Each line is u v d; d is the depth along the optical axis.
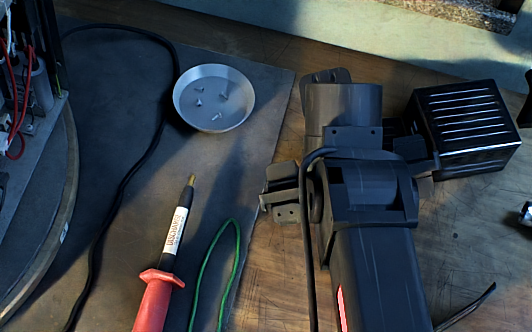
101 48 1.054
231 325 0.874
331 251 0.540
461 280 0.928
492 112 0.980
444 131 0.955
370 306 0.465
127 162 0.965
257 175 0.973
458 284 0.925
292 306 0.892
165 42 1.057
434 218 0.968
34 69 0.854
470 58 1.056
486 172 1.004
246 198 0.955
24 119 0.911
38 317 0.853
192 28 1.091
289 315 0.886
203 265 0.899
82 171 0.953
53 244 0.856
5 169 0.875
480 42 1.025
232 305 0.883
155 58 1.053
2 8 0.691
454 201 0.984
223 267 0.905
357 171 0.527
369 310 0.463
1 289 0.818
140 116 1.002
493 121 0.971
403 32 1.046
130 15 1.094
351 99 0.582
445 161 0.949
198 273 0.898
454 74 1.091
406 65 1.092
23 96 0.862
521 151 1.034
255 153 0.989
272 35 1.097
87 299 0.869
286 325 0.879
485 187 0.999
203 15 1.105
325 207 0.525
